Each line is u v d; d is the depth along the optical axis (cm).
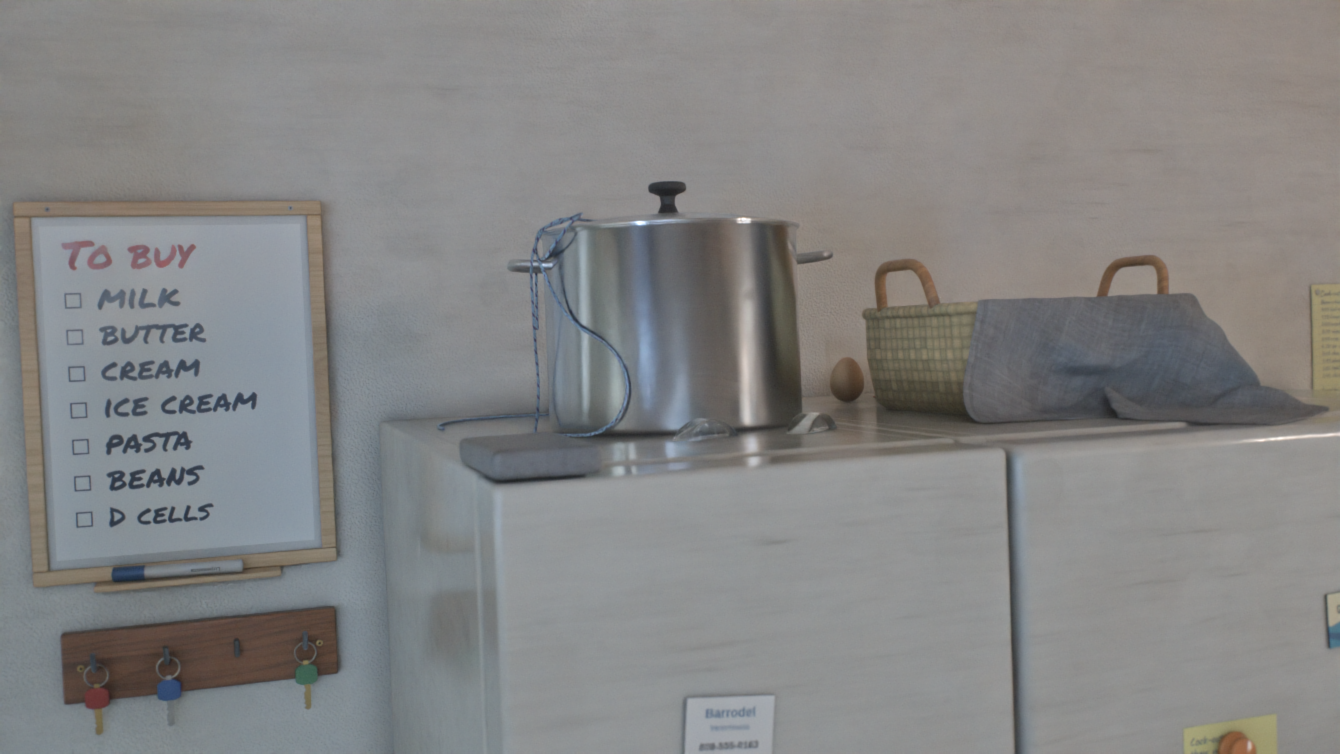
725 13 169.3
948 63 179.7
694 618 86.9
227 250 149.5
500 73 160.1
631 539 85.5
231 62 150.2
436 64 157.6
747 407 116.7
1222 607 100.6
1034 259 184.6
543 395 162.5
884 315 135.2
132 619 147.9
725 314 115.6
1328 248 201.2
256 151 151.3
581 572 84.4
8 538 143.7
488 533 84.9
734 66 169.8
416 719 130.3
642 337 115.0
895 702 91.8
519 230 161.2
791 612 89.2
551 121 162.2
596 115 164.1
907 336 132.0
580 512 84.3
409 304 157.1
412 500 124.9
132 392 146.5
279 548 151.9
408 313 157.1
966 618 93.5
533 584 83.4
